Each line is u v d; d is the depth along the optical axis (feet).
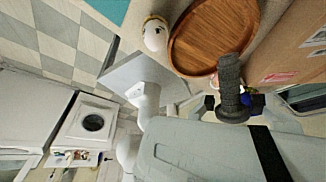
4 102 4.585
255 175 0.275
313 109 3.286
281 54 1.003
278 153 0.272
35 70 5.221
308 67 1.130
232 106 0.434
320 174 0.244
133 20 0.986
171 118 0.483
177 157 0.383
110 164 7.455
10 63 4.955
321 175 0.243
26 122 4.631
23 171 5.149
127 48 4.286
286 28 0.973
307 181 0.245
